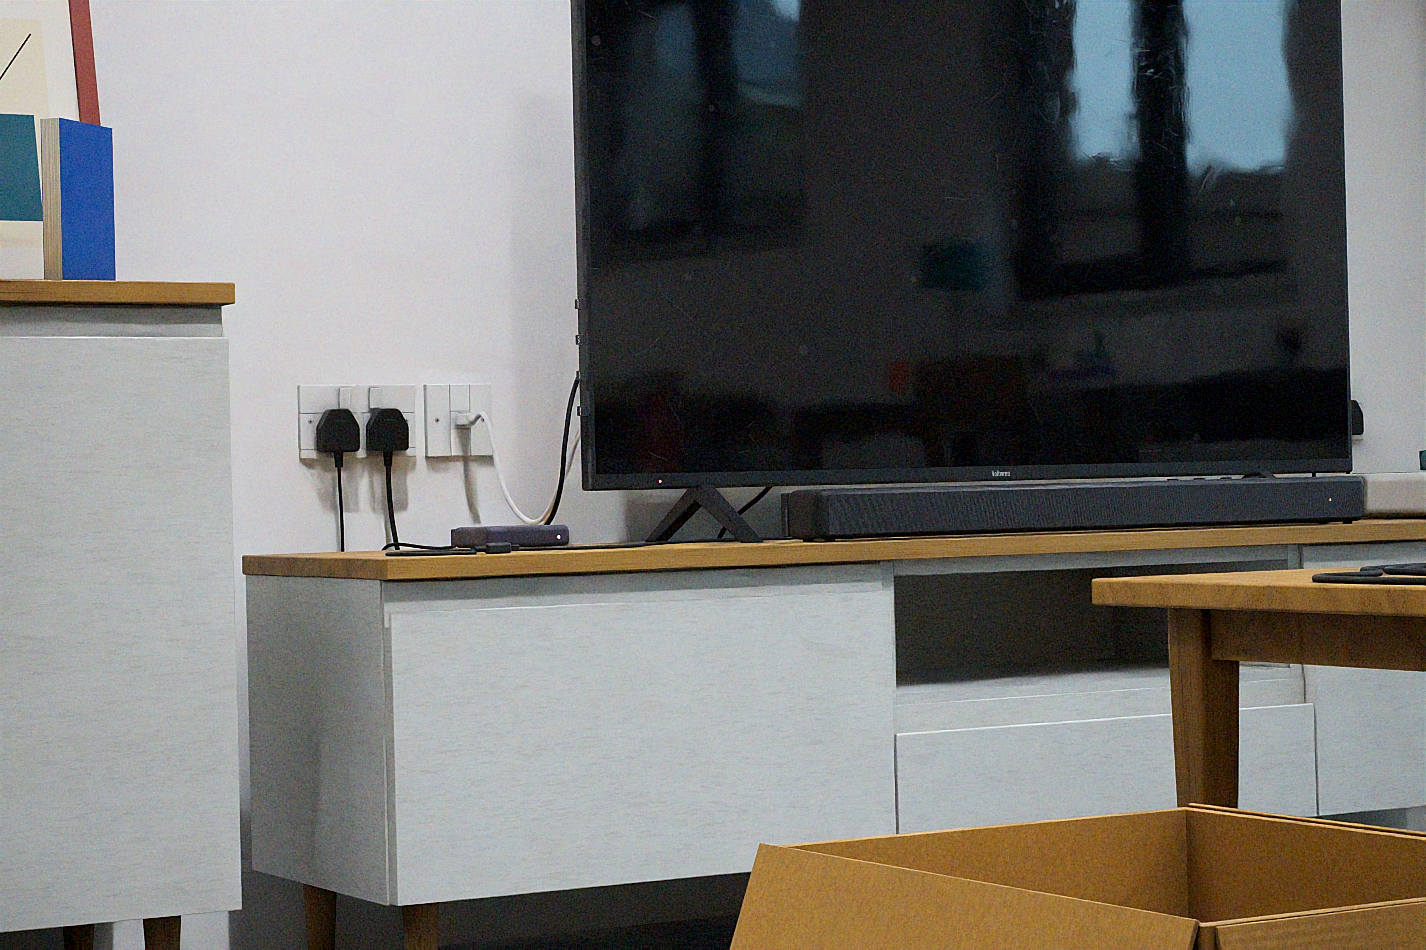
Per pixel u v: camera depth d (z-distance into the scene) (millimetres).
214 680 3036
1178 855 2140
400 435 3559
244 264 3498
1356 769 3672
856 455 3576
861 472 3579
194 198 3470
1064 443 3727
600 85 3415
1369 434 4342
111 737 2982
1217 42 3857
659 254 3449
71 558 2965
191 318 3048
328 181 3552
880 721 3333
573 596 3167
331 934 3362
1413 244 4390
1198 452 3830
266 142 3515
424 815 3060
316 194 3544
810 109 3553
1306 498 3639
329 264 3551
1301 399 3915
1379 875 1972
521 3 3681
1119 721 3496
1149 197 3799
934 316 3634
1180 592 2432
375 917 3549
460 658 3083
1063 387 3727
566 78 3710
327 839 3195
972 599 3843
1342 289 3953
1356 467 4329
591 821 3154
